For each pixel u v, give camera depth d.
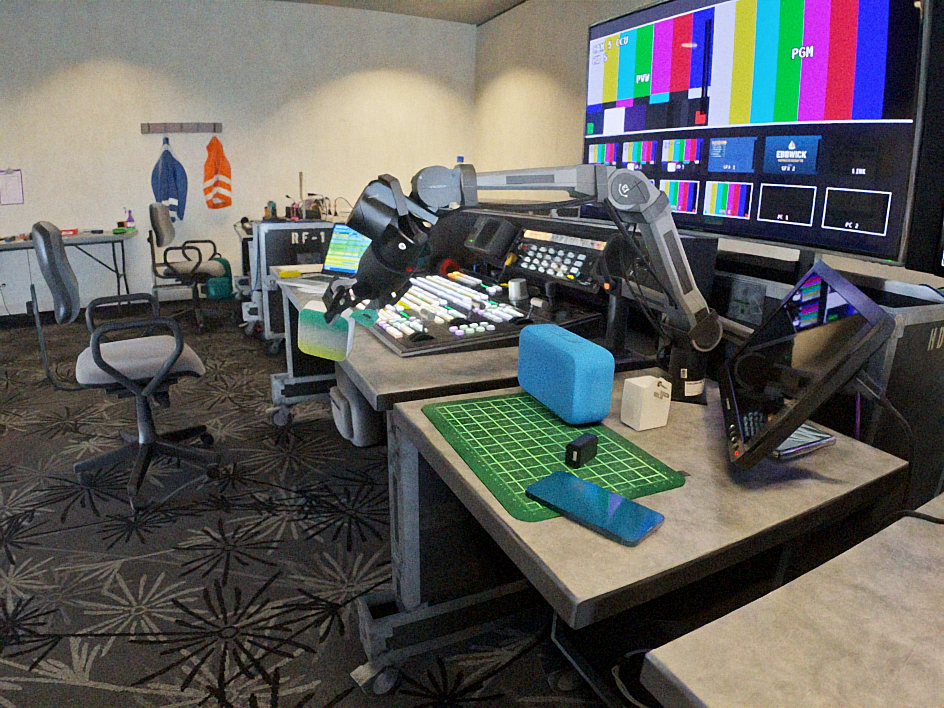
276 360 3.605
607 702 1.041
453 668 1.290
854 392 0.677
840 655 0.395
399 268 0.783
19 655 1.166
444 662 1.307
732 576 0.623
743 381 0.768
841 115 1.163
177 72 4.876
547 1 4.740
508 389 0.983
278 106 5.388
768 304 1.145
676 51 1.586
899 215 1.081
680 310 0.904
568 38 4.551
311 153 5.671
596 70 1.935
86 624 1.308
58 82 4.422
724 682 0.379
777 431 0.598
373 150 5.943
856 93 1.118
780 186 1.348
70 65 4.425
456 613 1.181
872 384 0.586
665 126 1.679
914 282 2.374
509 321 1.318
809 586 0.480
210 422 2.618
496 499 0.630
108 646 1.249
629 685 1.080
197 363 1.975
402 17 5.640
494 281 1.767
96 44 4.471
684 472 0.699
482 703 1.191
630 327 1.474
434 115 6.118
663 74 1.650
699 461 0.731
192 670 1.216
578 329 1.317
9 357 3.483
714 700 0.363
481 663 1.308
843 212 1.202
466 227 2.333
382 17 5.552
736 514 0.604
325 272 2.120
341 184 5.902
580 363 0.784
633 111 1.798
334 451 2.388
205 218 5.396
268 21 5.091
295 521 1.865
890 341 0.911
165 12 4.654
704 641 0.420
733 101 1.435
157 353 1.938
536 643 1.376
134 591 1.457
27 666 1.139
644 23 1.684
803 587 0.479
